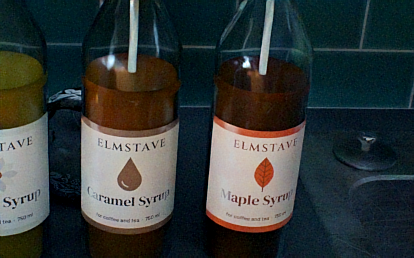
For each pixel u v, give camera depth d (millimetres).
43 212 614
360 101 945
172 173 611
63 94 707
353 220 727
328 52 910
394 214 823
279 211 624
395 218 825
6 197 582
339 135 875
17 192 584
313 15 886
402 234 834
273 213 621
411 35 913
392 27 905
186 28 874
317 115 924
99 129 574
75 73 881
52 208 713
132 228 607
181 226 702
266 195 610
